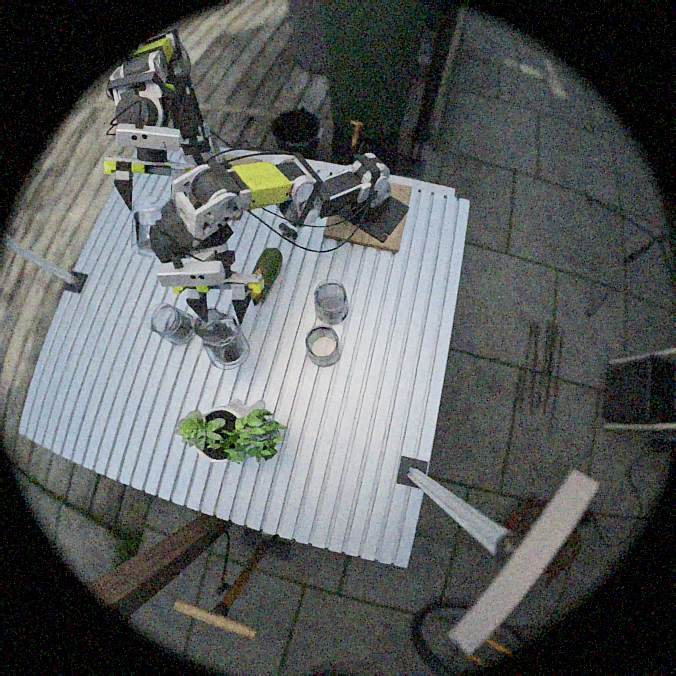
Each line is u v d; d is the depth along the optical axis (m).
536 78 1.998
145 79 0.404
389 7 0.832
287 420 0.710
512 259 1.618
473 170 1.762
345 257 0.808
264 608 1.232
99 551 1.277
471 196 1.716
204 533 0.833
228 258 0.532
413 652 1.176
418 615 1.098
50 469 1.368
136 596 0.506
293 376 0.734
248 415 0.562
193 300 0.561
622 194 1.737
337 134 1.492
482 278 1.592
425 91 1.363
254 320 0.770
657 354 1.200
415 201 0.848
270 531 0.653
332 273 0.797
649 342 1.502
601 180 1.760
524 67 2.031
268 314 0.772
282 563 1.281
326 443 0.697
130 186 0.528
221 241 0.518
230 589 0.875
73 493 1.343
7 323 1.562
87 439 0.699
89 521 1.311
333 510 0.664
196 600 1.238
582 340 1.507
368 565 1.277
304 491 0.684
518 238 1.650
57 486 1.348
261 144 1.830
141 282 0.797
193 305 0.569
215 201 0.428
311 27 1.648
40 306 1.583
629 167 1.800
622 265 1.613
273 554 1.277
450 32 1.060
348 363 0.741
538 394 1.446
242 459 0.519
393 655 1.175
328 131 1.836
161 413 0.715
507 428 1.410
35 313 1.575
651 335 1.512
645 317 1.537
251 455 0.526
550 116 1.895
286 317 0.776
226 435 0.553
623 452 1.367
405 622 1.214
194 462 0.688
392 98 1.208
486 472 1.365
